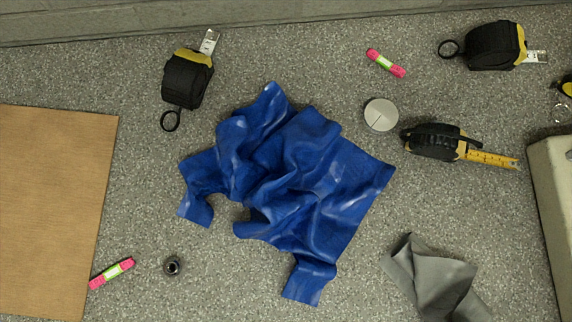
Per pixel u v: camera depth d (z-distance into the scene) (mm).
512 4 718
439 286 605
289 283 602
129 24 670
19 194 636
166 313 609
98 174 643
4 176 641
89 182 641
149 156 654
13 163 645
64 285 611
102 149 651
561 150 602
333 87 680
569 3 716
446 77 686
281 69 685
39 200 634
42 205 633
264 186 558
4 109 662
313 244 579
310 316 611
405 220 640
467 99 679
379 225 638
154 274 619
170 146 658
